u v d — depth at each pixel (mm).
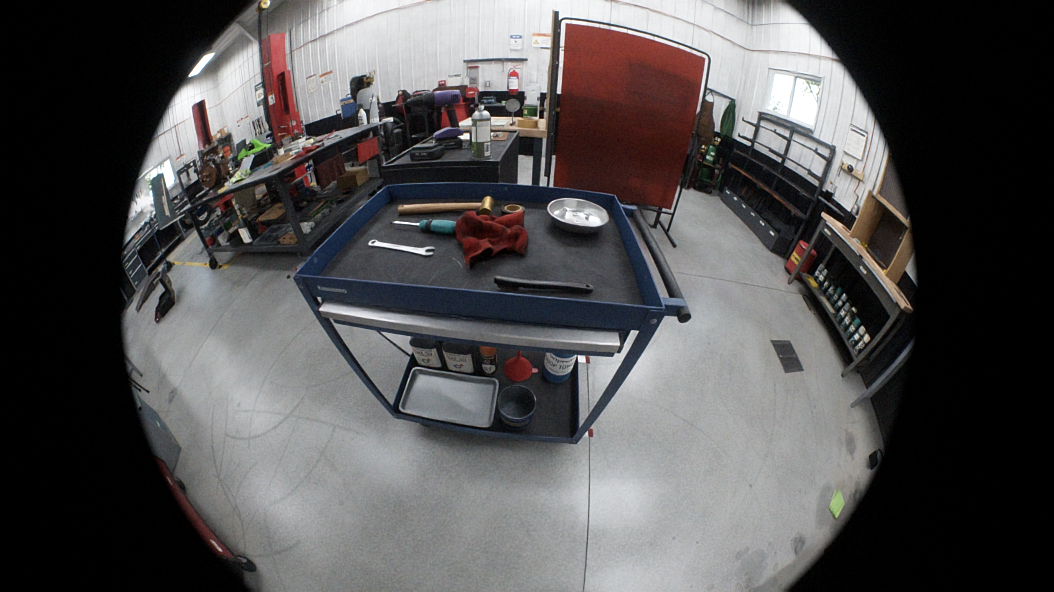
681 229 2444
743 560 469
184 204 2447
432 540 687
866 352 800
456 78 3257
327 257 531
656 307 393
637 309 398
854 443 612
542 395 1034
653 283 440
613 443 1006
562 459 963
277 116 2160
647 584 524
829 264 1582
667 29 2234
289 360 1186
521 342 437
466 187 747
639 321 416
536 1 2275
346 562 533
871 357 864
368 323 453
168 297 1250
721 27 1862
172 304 1318
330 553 540
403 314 455
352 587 454
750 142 2755
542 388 1057
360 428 990
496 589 558
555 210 694
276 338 1283
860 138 721
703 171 3524
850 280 1265
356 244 594
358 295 444
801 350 1294
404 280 499
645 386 1206
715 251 2193
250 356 1149
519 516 788
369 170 2652
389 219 683
